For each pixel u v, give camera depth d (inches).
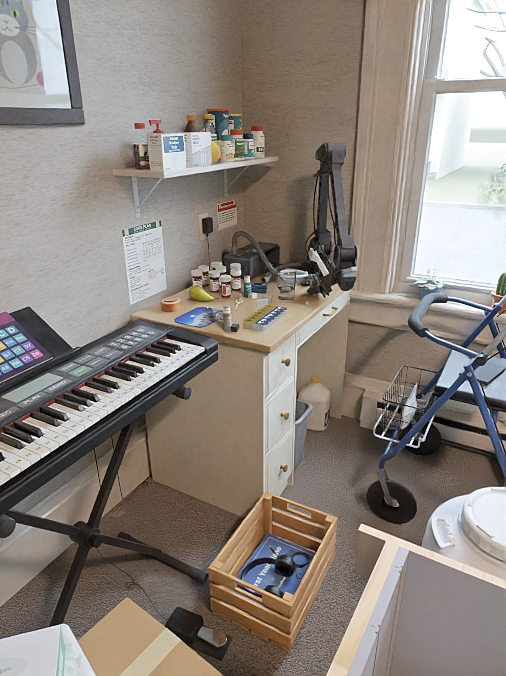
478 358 57.46
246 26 82.88
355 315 91.32
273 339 62.25
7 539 60.49
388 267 85.14
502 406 61.90
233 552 62.34
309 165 86.11
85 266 63.85
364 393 94.31
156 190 72.89
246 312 71.09
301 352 98.08
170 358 53.71
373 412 94.01
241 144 75.77
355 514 75.27
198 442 73.74
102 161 62.99
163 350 54.61
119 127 64.37
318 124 82.83
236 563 63.91
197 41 74.50
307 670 54.00
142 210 71.11
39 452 38.58
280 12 79.43
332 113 81.08
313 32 78.08
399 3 70.51
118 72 62.49
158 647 42.33
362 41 75.13
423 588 29.72
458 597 28.62
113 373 49.87
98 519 53.26
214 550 69.19
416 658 32.07
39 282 58.21
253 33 82.72
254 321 67.88
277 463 72.90
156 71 68.25
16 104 50.86
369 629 24.71
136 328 60.12
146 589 63.52
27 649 34.05
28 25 50.34
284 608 53.25
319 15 76.77
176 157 63.09
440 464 85.99
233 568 63.20
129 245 70.13
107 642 42.79
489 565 43.37
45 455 38.78
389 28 72.22
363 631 24.62
